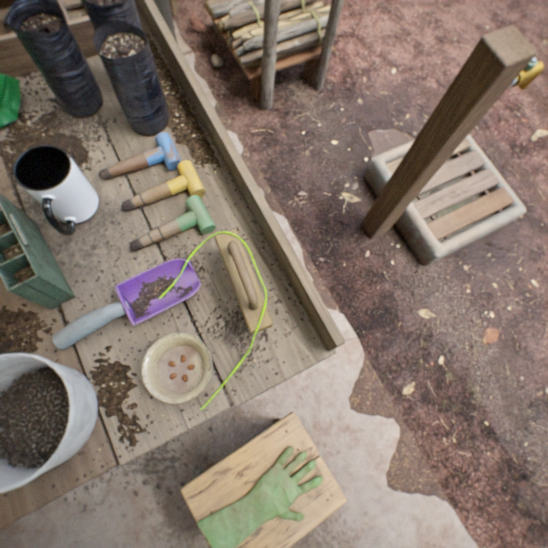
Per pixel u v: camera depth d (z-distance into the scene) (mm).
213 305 649
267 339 638
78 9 830
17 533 1034
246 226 701
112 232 675
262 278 672
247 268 604
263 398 1197
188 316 641
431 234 1300
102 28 595
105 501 1073
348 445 1175
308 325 652
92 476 553
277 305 659
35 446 556
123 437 573
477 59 710
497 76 691
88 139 728
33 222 652
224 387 629
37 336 608
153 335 625
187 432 1147
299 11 1438
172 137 748
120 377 599
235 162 662
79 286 640
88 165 713
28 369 574
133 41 611
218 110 1538
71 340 582
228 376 614
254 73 1418
